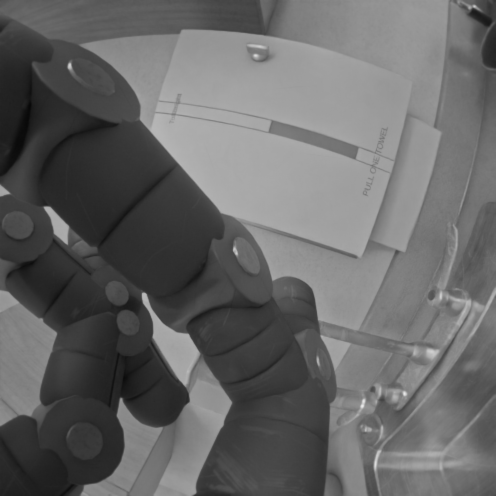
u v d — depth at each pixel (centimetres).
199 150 31.3
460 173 32.5
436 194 34.5
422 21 26.6
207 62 27.6
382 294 40.8
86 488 34.1
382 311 41.7
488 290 23.6
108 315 5.6
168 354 55.3
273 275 45.2
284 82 27.1
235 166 31.2
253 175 31.2
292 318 5.9
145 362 6.0
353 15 29.4
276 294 6.9
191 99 29.5
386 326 42.3
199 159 31.7
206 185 32.5
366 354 44.6
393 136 26.6
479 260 26.8
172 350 54.6
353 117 27.0
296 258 43.7
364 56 31.7
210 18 28.8
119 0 22.9
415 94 31.9
